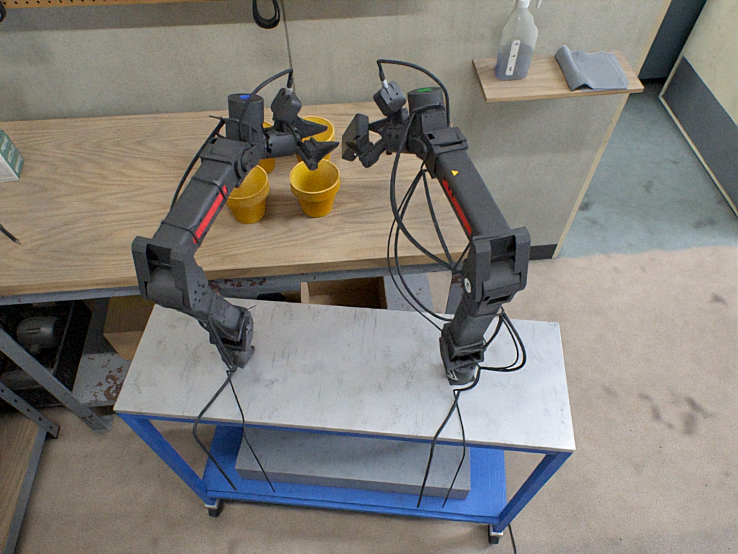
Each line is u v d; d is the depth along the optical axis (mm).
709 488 1840
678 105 2912
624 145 2859
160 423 1975
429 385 1135
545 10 1488
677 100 2918
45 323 2070
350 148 1083
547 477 1204
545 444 1061
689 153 2820
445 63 1587
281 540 1746
